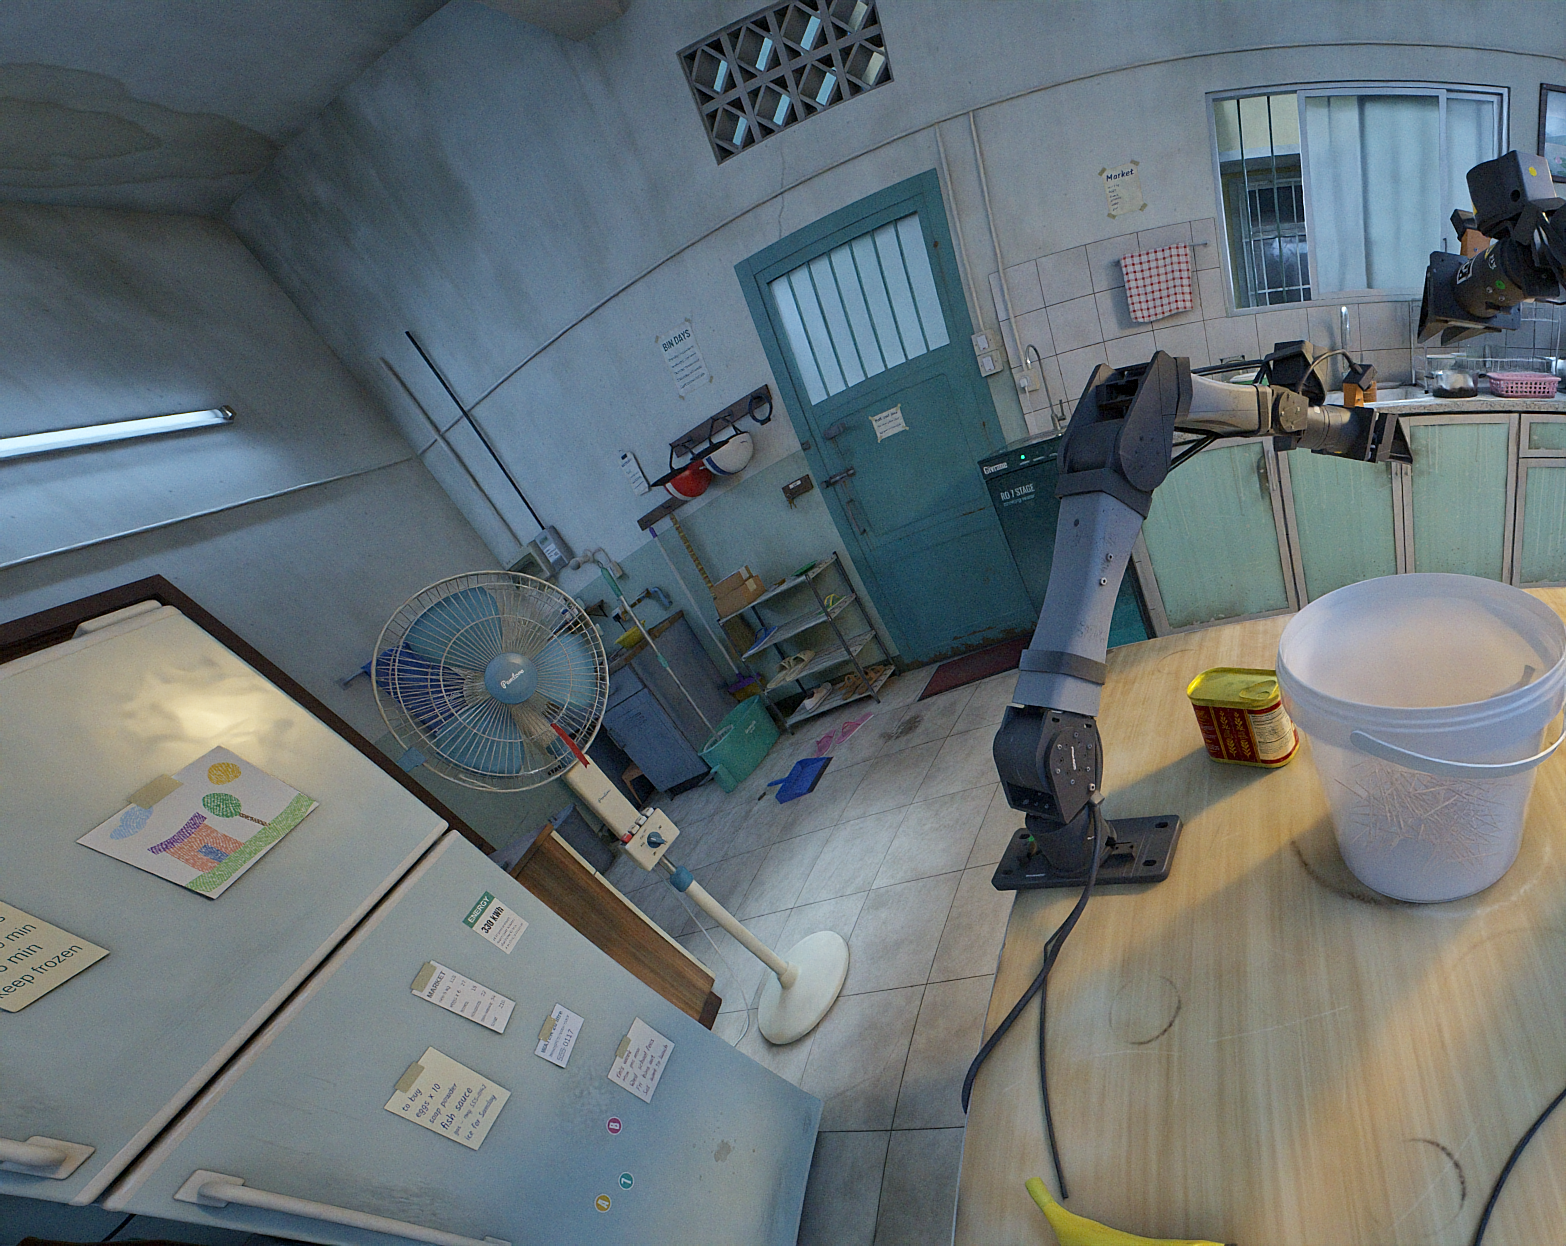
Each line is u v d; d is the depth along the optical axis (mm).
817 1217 846
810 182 730
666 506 1238
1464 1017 422
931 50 591
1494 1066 398
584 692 521
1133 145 1108
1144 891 496
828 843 1600
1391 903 487
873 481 1691
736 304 889
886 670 2273
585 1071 404
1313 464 1796
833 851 1573
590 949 451
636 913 878
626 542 1221
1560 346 2015
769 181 651
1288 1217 332
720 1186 615
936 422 1637
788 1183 786
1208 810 560
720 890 1459
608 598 1317
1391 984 439
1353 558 2095
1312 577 2118
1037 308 1459
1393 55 1027
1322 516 1946
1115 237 1353
